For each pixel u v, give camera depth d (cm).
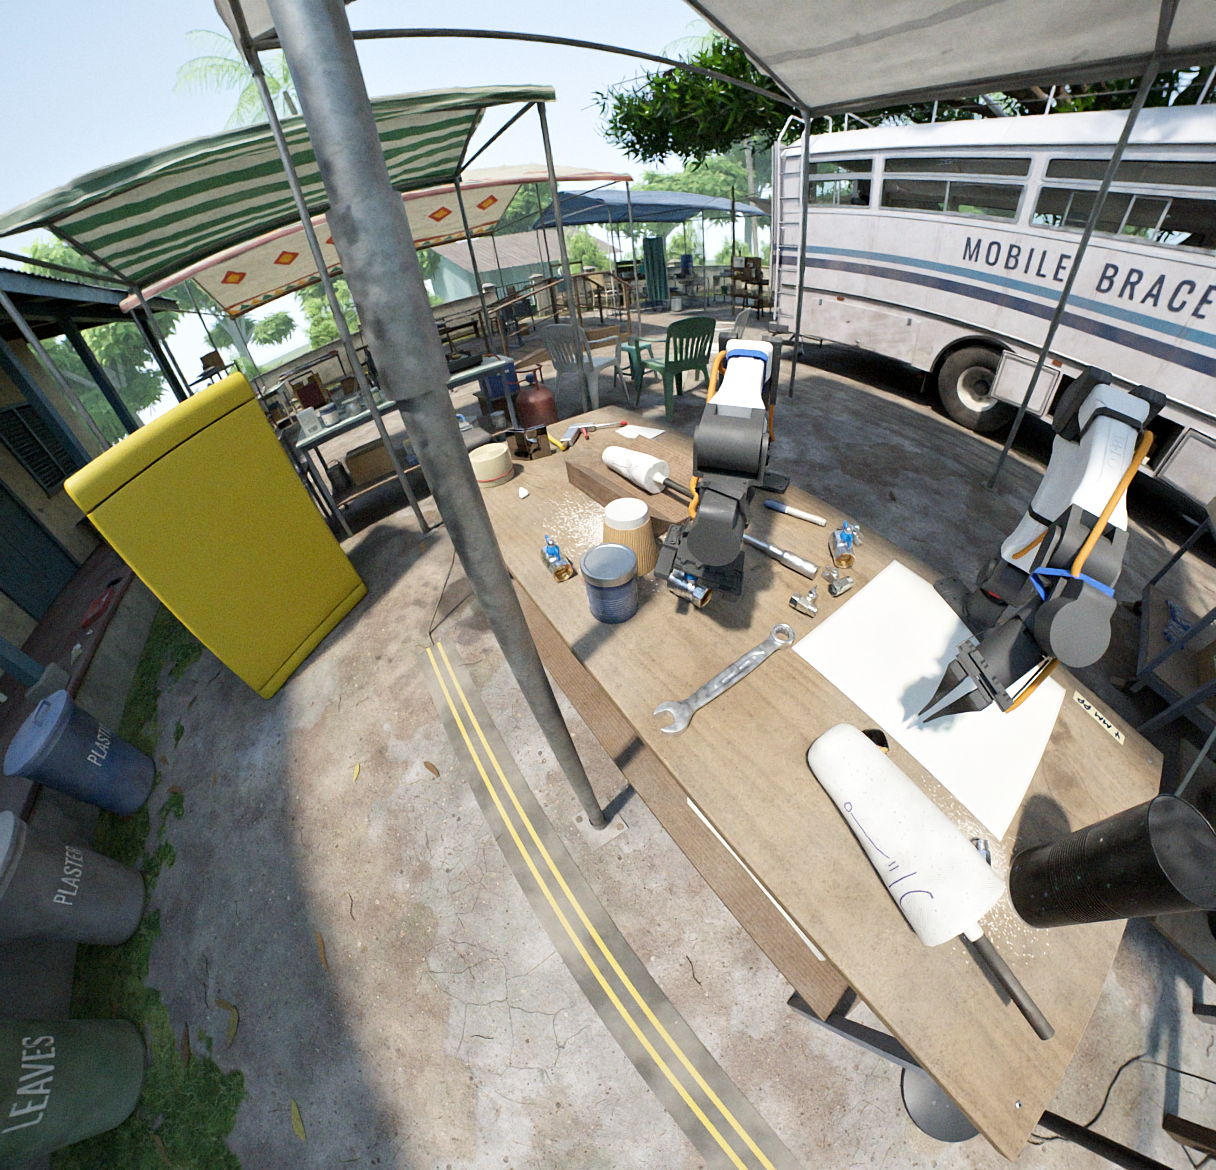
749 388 41.0
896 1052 31.8
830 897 34.3
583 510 87.0
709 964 85.6
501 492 97.4
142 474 90.0
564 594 69.9
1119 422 20.5
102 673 159.1
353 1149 50.1
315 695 162.2
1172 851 15.3
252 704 162.2
